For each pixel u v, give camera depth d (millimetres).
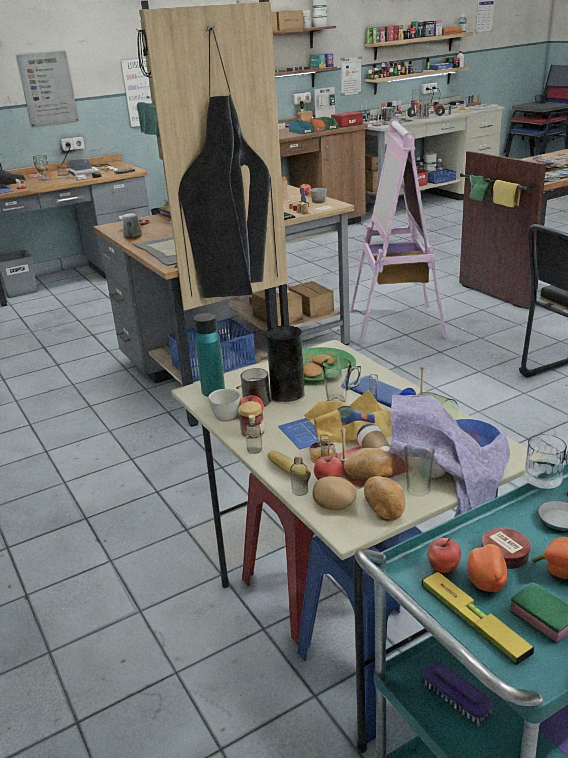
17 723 2090
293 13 5785
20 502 3032
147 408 3679
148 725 2054
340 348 2401
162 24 2721
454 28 6654
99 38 5295
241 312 4215
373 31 6275
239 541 2724
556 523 1555
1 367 4220
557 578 1416
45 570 2651
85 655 2290
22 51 5076
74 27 5187
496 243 4554
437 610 1361
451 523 1550
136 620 2405
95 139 5531
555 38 7389
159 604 2463
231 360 3633
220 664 2224
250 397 2025
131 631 2365
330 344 2433
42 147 5361
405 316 4528
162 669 2222
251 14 2878
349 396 2108
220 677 2182
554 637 1276
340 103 6494
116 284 3830
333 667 2189
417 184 3797
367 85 6569
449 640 1185
